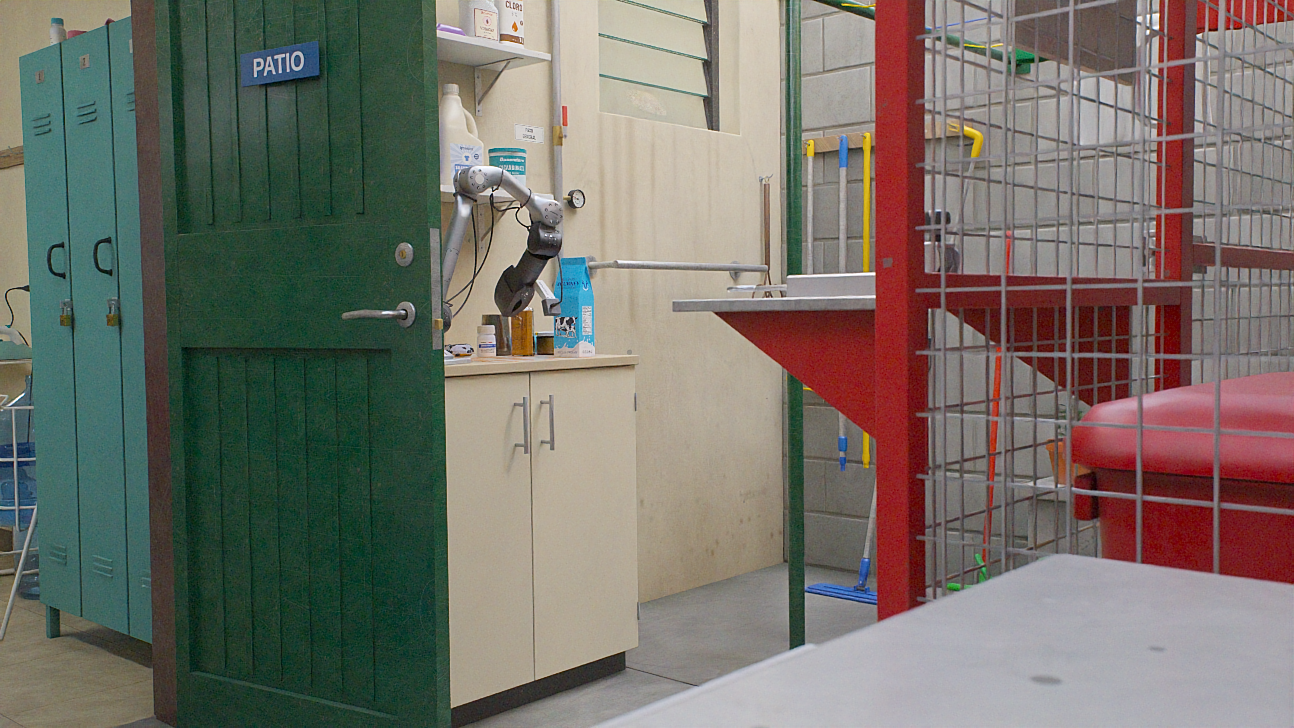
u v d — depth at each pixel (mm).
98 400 3376
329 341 2477
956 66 4080
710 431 4303
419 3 2301
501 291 3085
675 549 4170
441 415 2357
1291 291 3420
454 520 2762
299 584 2586
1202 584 640
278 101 2551
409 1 2314
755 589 4201
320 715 2541
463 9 3272
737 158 4388
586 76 3791
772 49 4537
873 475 4368
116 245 3263
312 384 2537
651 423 4059
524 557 2929
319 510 2543
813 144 4443
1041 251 3904
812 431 4542
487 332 3171
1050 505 3651
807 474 4566
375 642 2470
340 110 2454
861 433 4395
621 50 4097
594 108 3820
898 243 938
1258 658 507
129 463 3262
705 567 4298
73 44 3377
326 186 2480
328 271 2469
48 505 3639
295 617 2597
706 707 449
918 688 469
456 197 2847
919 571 958
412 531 2375
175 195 2719
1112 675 484
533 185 3630
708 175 4264
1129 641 533
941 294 926
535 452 2949
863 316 1061
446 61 3373
